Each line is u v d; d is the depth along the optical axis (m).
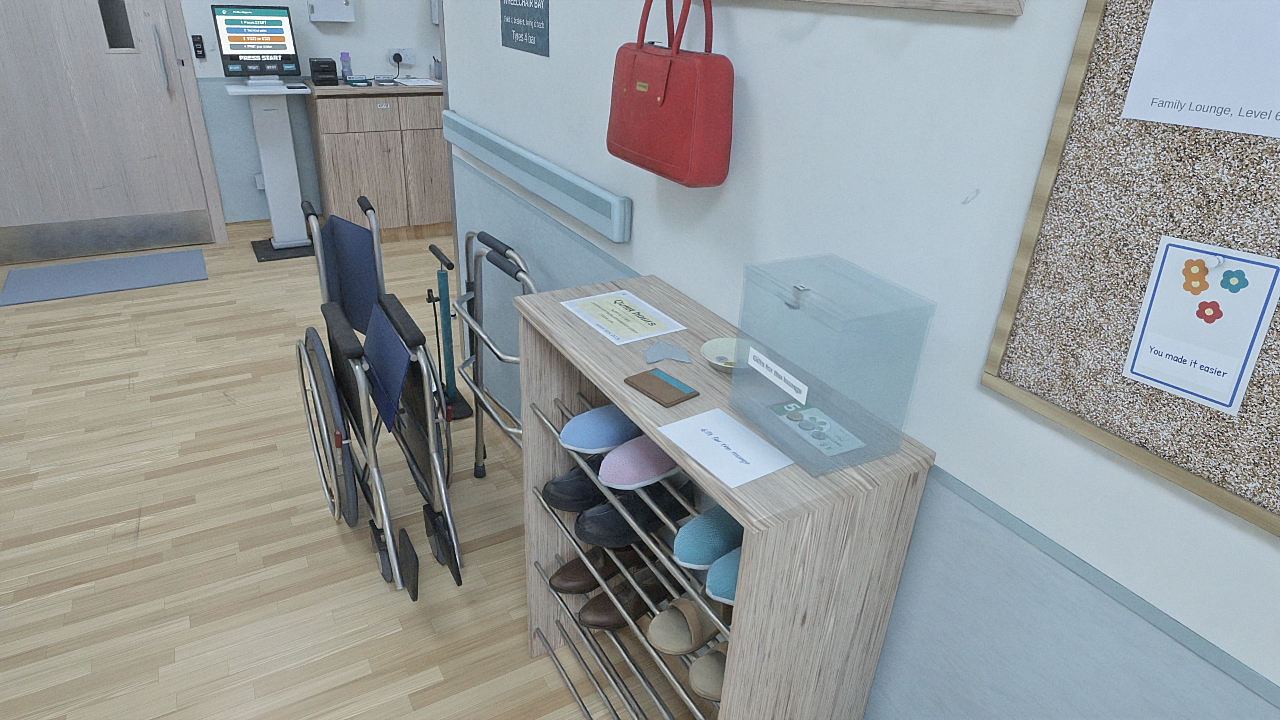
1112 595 0.834
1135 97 0.710
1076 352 0.808
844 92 1.037
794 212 1.172
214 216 4.405
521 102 2.027
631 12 1.468
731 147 1.277
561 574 1.633
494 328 2.606
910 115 0.950
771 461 0.973
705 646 1.519
